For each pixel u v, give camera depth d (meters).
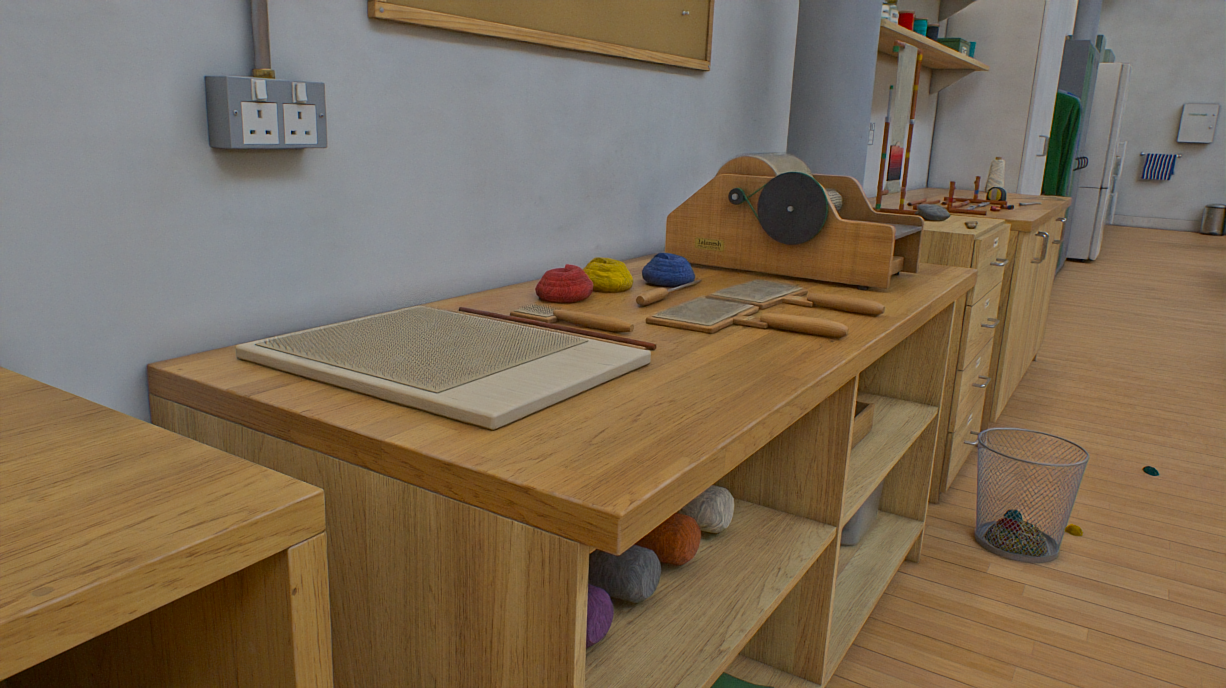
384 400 0.930
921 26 3.212
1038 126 4.379
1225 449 3.125
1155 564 2.251
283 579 0.614
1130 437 3.213
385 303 1.349
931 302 1.604
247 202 1.114
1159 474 2.865
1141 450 3.082
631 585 1.146
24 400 0.783
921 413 2.051
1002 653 1.837
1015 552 2.271
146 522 0.563
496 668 0.793
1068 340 4.732
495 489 0.750
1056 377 3.986
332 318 1.264
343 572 0.892
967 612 1.990
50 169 0.909
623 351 1.098
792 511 1.487
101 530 0.550
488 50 1.456
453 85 1.399
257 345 1.059
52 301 0.932
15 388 0.814
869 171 3.512
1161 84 10.774
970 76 4.232
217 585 0.665
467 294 1.504
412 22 1.280
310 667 0.639
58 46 0.897
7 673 0.456
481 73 1.451
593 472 0.760
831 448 1.426
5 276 0.889
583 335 1.206
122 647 0.775
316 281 1.228
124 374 1.012
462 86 1.417
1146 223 11.121
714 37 2.154
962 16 4.202
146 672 0.758
